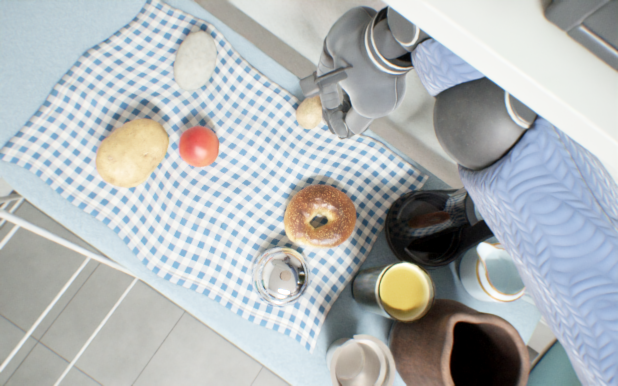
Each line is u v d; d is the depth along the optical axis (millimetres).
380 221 705
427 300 562
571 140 327
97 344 1419
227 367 1464
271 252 655
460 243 690
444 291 703
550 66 256
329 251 685
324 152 708
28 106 657
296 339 656
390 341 644
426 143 856
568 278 331
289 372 647
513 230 348
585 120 254
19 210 1452
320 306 666
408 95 760
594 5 234
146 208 656
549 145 323
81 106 667
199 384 1443
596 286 324
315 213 676
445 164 880
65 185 643
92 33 690
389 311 553
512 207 339
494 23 255
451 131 350
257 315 652
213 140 645
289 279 607
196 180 673
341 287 678
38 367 1383
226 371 1461
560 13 250
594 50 256
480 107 331
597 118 254
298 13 751
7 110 652
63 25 685
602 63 261
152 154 616
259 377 1473
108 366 1413
